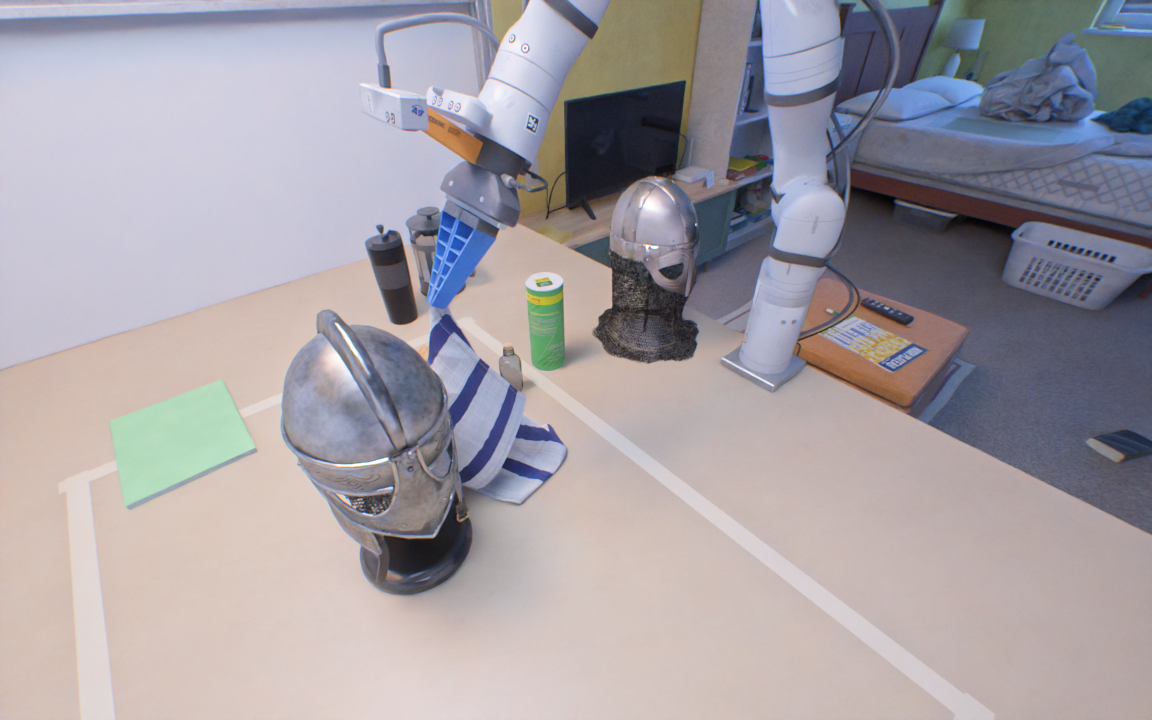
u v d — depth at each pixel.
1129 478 1.722
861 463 0.761
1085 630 0.566
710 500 0.709
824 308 1.809
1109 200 2.642
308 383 0.424
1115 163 2.586
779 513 0.691
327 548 0.652
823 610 0.585
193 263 1.078
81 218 0.929
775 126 0.701
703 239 2.668
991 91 3.352
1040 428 1.914
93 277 0.980
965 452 0.778
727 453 0.778
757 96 3.024
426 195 1.357
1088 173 2.657
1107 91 4.101
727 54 2.430
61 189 0.894
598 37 2.151
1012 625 0.571
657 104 2.244
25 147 0.843
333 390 0.420
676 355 0.977
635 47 2.302
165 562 0.637
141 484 0.723
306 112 1.085
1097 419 1.951
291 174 1.122
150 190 0.975
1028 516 0.685
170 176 0.985
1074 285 2.651
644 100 2.183
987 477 0.739
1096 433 1.892
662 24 2.340
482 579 0.617
